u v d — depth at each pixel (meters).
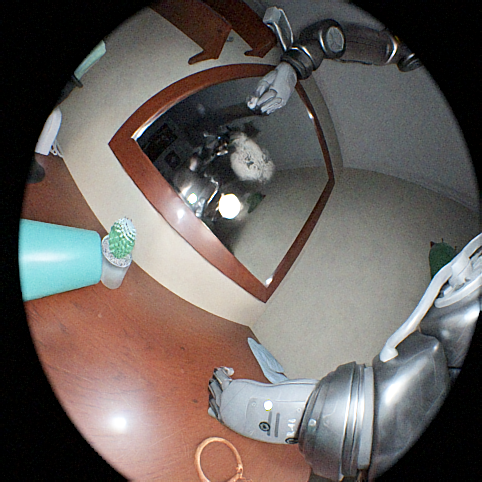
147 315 0.124
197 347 0.175
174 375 0.082
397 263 0.183
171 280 0.254
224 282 0.356
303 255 0.585
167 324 0.156
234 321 0.443
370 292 0.257
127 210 0.136
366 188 0.456
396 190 0.236
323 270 0.468
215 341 0.239
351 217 0.478
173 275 0.254
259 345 0.381
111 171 0.070
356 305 0.282
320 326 0.345
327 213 0.614
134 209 0.149
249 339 0.374
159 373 0.064
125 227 0.083
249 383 0.053
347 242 0.440
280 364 0.340
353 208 0.489
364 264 0.328
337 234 0.502
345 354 0.210
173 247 0.238
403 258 0.158
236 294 0.400
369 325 0.199
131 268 0.147
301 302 0.458
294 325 0.417
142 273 0.177
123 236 0.080
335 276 0.412
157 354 0.087
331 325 0.317
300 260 0.581
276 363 0.312
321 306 0.389
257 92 0.081
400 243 0.187
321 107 0.342
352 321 0.263
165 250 0.227
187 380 0.091
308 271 0.518
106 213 0.091
